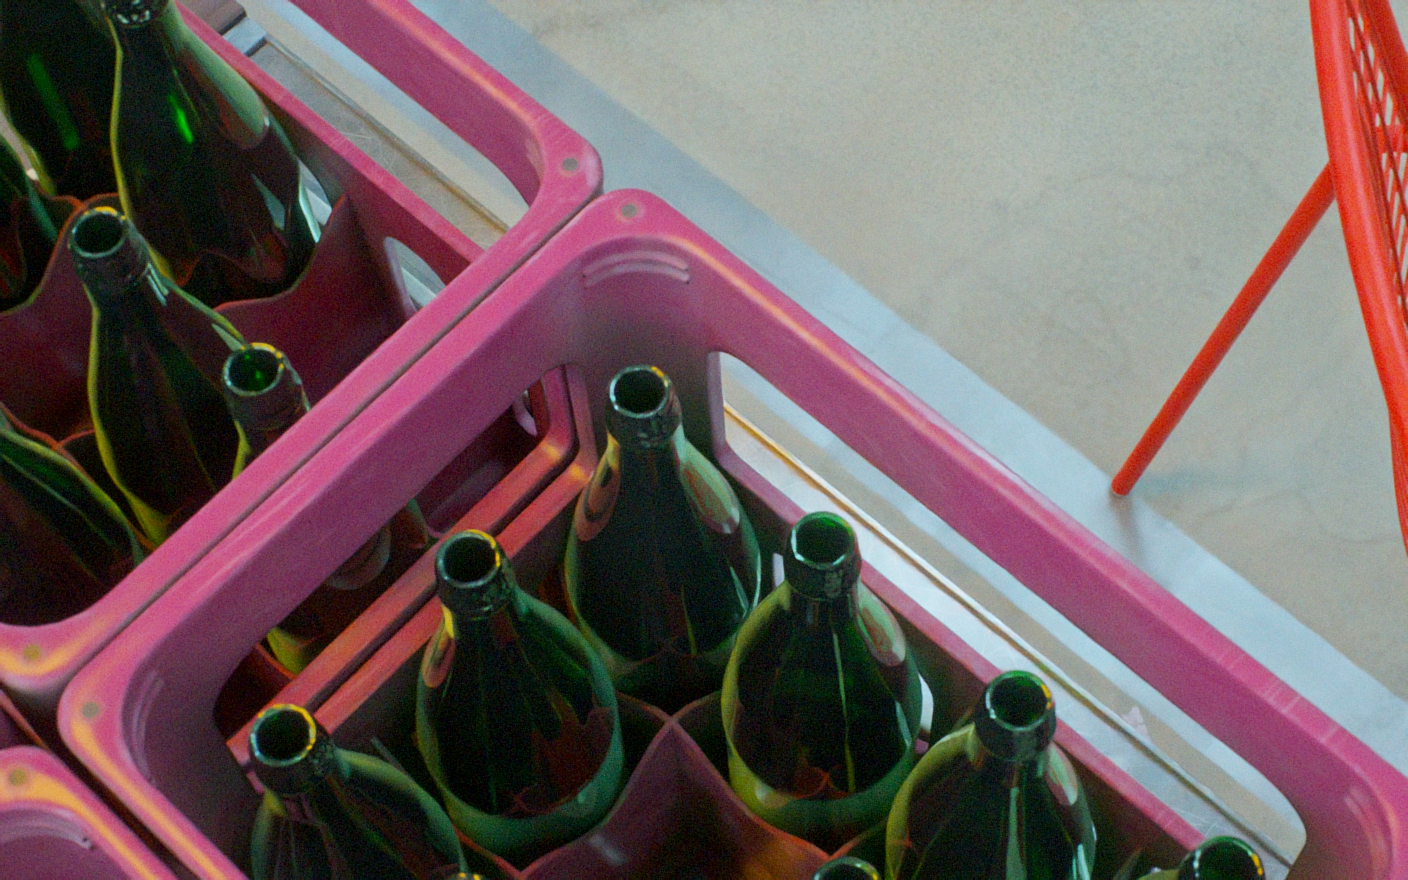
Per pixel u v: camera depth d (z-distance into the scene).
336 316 1.239
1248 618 1.919
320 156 1.165
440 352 0.893
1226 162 2.117
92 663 0.841
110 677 0.838
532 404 1.200
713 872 1.154
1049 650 1.912
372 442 0.878
